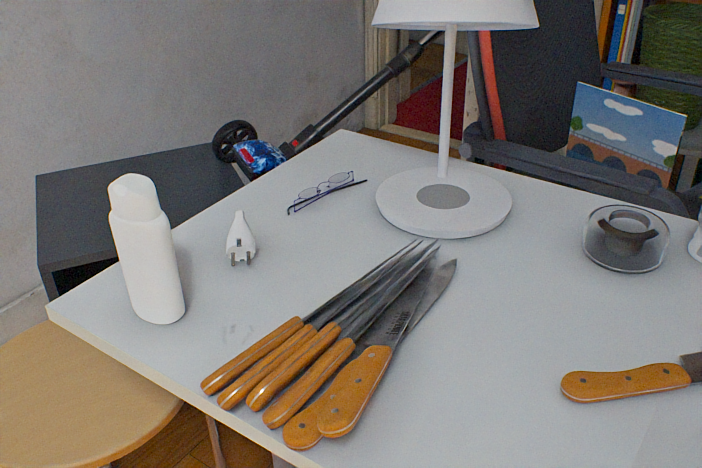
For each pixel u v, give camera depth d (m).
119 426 0.980
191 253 0.843
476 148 1.096
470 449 0.571
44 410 1.013
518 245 0.839
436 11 0.695
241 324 0.722
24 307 1.780
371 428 0.594
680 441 0.570
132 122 1.923
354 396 0.569
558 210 0.910
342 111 1.586
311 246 0.850
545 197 0.942
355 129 2.952
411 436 0.585
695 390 0.620
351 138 1.132
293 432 0.571
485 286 0.768
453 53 0.870
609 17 1.949
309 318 0.727
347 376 0.628
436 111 3.157
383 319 0.697
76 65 1.716
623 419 0.594
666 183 1.097
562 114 1.396
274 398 0.628
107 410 1.010
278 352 0.633
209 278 0.796
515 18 0.705
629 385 0.607
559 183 1.436
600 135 1.173
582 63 1.372
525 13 0.717
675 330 0.693
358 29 2.744
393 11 0.727
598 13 2.205
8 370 1.088
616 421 0.592
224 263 0.822
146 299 0.706
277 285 0.780
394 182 0.957
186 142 2.126
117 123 1.880
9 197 1.669
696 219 1.297
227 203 0.951
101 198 1.519
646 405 0.607
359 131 2.979
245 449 1.487
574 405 0.610
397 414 0.607
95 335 0.712
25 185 1.696
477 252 0.828
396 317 0.694
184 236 0.878
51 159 1.737
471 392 0.628
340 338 0.698
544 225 0.878
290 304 0.749
